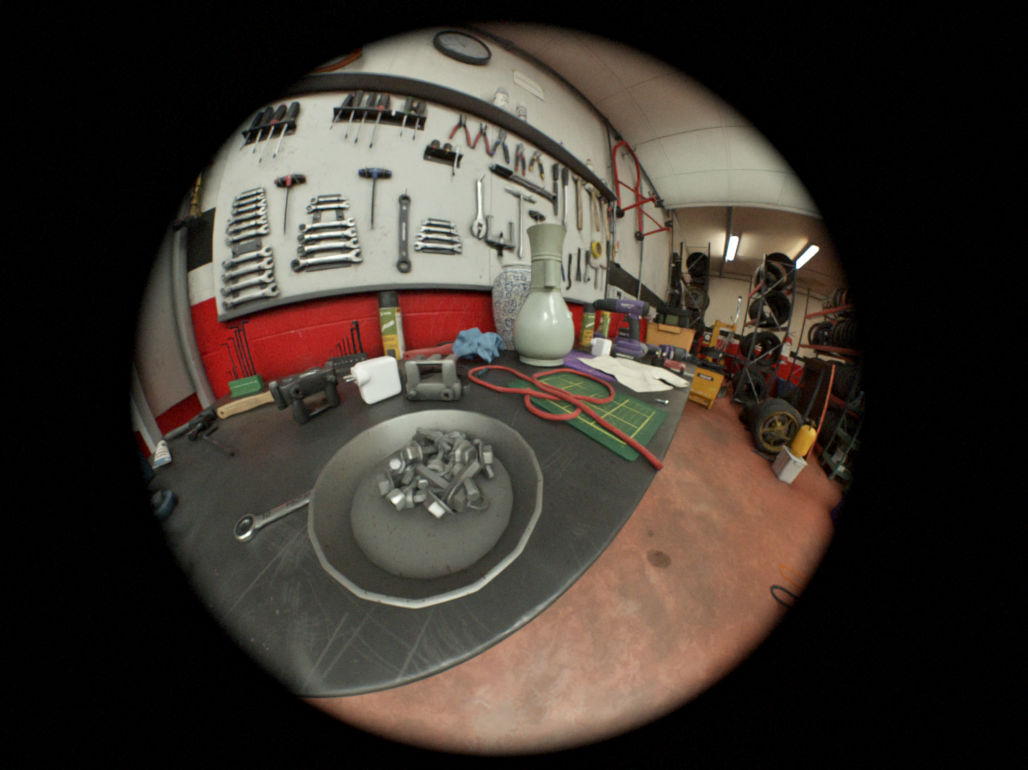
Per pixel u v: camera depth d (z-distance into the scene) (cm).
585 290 96.9
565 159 53.1
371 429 13.8
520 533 7.2
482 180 45.4
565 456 16.9
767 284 102.8
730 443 114.2
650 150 62.9
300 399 18.3
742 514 51.4
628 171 83.2
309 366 43.1
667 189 100.9
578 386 33.4
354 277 41.1
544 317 39.4
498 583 7.2
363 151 24.0
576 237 79.1
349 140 19.5
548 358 43.5
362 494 10.3
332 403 23.4
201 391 18.0
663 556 52.7
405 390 31.0
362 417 22.1
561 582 7.0
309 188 21.9
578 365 47.6
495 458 14.9
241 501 6.6
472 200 48.7
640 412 23.9
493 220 55.7
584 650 26.9
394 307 45.3
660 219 138.5
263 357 32.9
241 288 21.6
